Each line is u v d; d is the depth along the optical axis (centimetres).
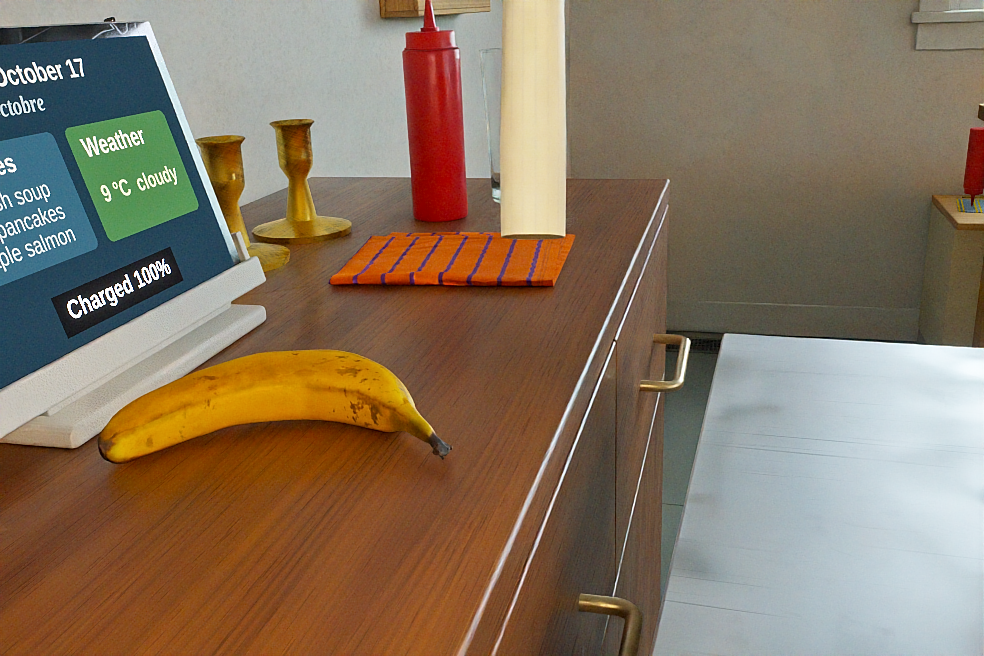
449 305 66.1
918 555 43.2
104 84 56.6
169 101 62.3
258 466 43.7
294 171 86.2
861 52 273.2
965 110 271.5
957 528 45.3
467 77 186.4
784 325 301.8
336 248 83.1
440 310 65.1
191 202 62.1
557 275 71.9
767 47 278.8
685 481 214.4
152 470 43.7
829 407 58.9
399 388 46.0
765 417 57.9
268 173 109.8
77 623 32.9
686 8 280.8
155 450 45.0
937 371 63.8
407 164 155.3
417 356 56.7
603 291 68.0
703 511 47.6
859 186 284.7
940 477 50.0
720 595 40.9
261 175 108.2
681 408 252.5
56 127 52.1
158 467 44.0
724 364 66.4
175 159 61.5
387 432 46.7
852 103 278.0
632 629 51.8
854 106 278.1
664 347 113.1
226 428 47.9
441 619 32.3
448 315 64.0
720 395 61.3
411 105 88.9
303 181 87.2
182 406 45.2
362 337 60.4
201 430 45.9
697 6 279.9
